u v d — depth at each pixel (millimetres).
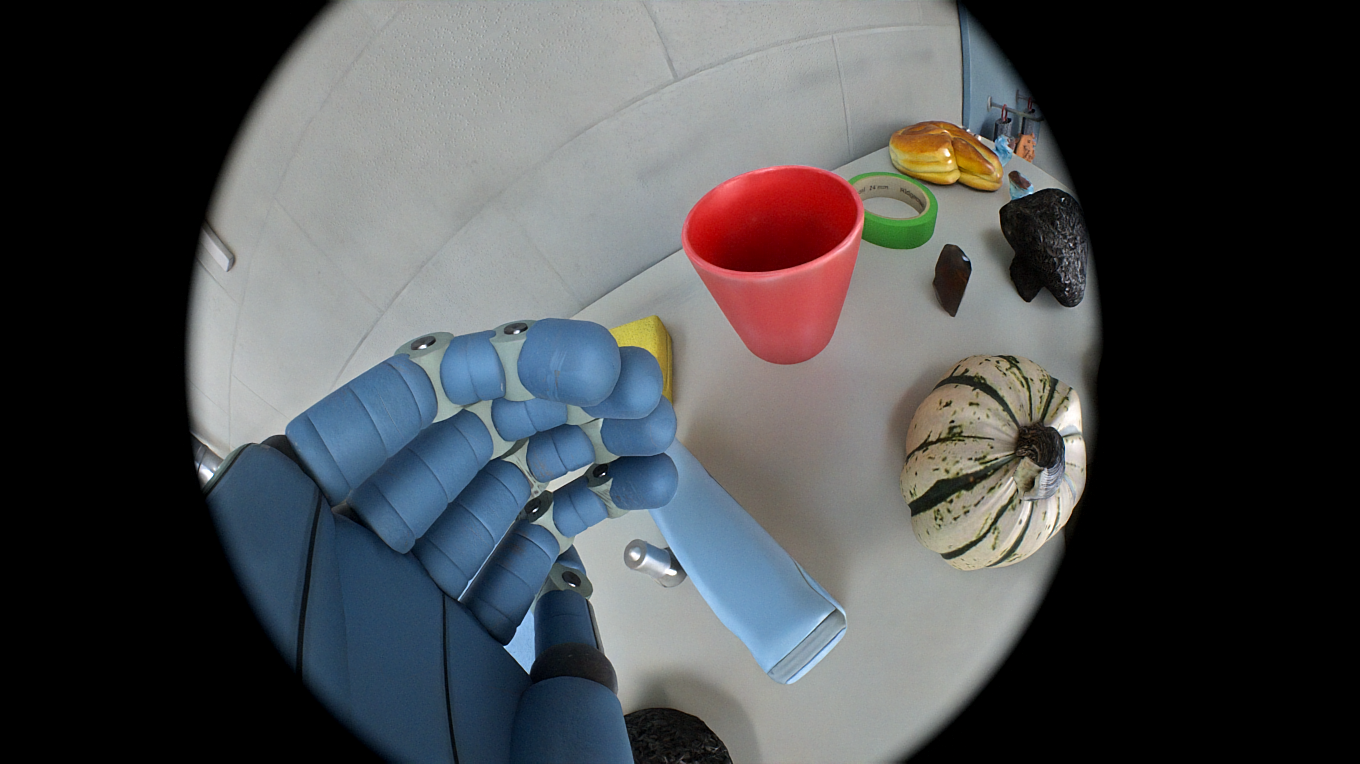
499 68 167
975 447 67
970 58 146
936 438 86
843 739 58
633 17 163
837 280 126
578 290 339
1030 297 103
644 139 244
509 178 236
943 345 142
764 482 164
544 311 346
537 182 247
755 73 212
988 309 129
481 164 219
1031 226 79
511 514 59
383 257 237
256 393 246
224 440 249
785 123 252
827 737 63
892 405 146
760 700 92
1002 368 70
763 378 201
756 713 88
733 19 172
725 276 135
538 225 276
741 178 179
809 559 128
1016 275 110
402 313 286
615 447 71
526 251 291
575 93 201
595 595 166
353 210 192
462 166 214
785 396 186
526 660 146
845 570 115
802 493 149
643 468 71
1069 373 69
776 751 69
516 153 223
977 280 143
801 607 69
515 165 230
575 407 62
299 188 146
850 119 252
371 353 302
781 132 259
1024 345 102
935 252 175
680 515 120
